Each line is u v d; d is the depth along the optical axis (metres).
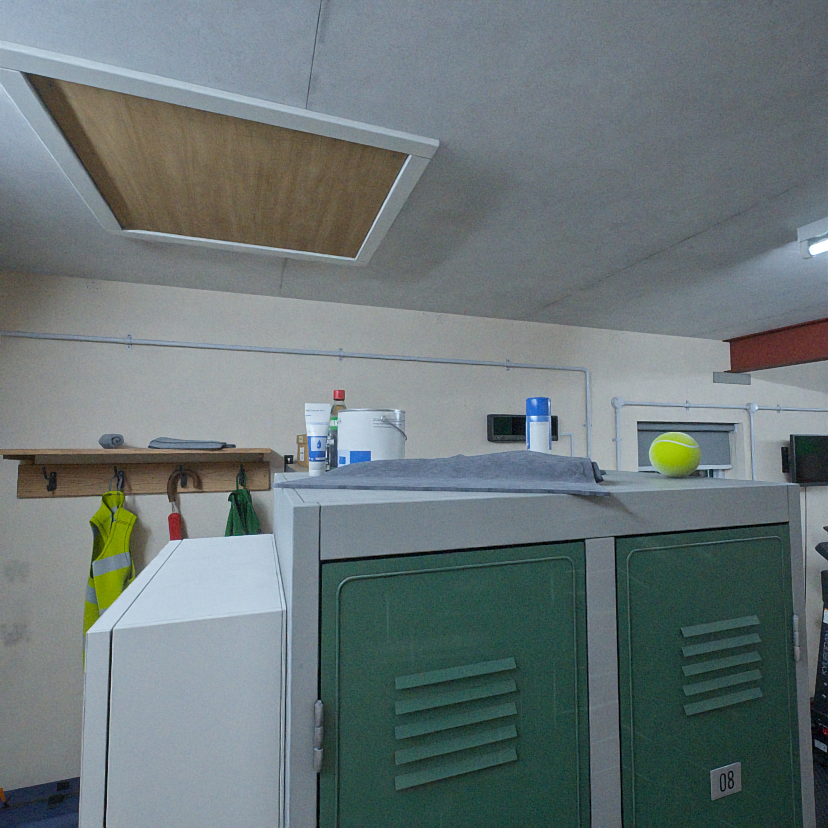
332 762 0.367
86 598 1.658
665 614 0.485
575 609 0.447
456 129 0.956
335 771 0.367
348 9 0.691
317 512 0.374
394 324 2.215
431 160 1.060
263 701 0.395
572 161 1.065
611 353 2.632
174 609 0.404
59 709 1.708
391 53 0.769
